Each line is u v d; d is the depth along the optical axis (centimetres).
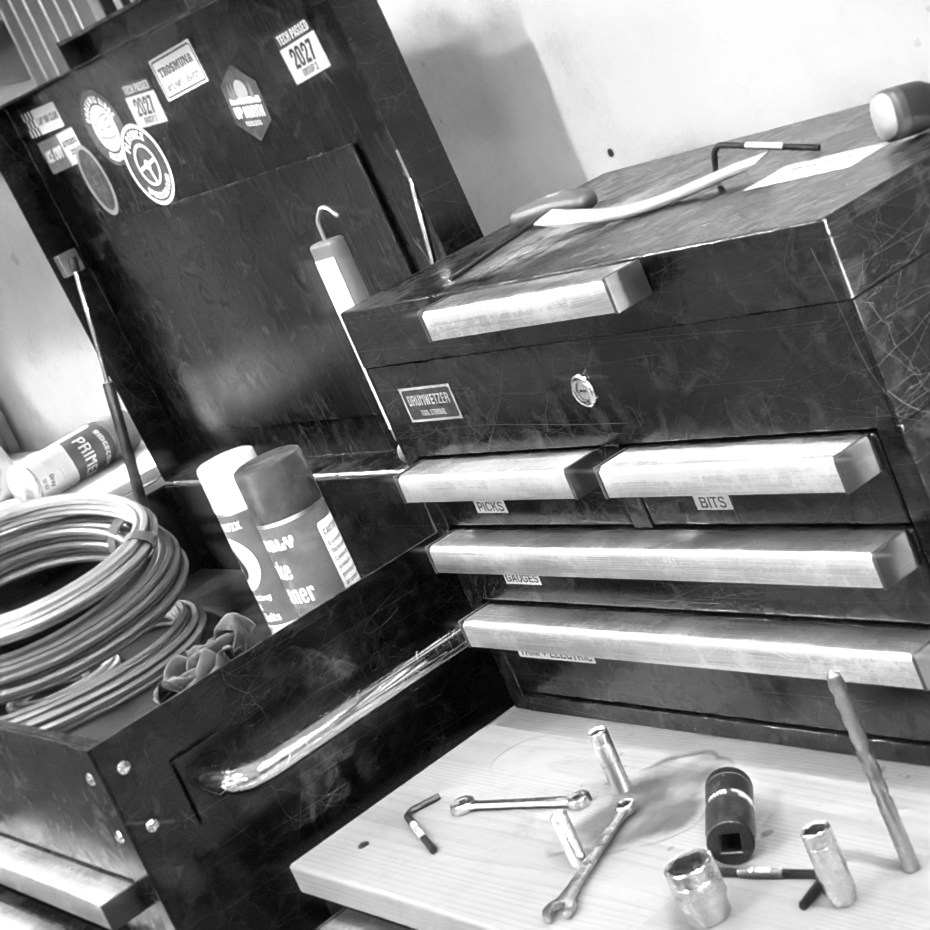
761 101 158.1
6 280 299.4
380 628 166.0
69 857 169.7
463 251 160.0
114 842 157.0
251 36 185.4
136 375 243.2
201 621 214.8
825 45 150.3
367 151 180.3
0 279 301.1
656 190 147.3
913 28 143.2
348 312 154.1
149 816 153.2
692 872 116.3
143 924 160.7
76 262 236.3
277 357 213.3
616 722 152.7
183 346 229.9
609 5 166.6
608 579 143.6
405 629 167.5
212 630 215.9
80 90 217.8
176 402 241.2
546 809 142.6
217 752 156.3
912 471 113.4
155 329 234.9
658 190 146.8
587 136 176.9
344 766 163.6
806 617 128.6
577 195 149.7
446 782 155.3
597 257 128.8
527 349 137.6
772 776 132.9
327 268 173.4
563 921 125.5
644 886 125.5
